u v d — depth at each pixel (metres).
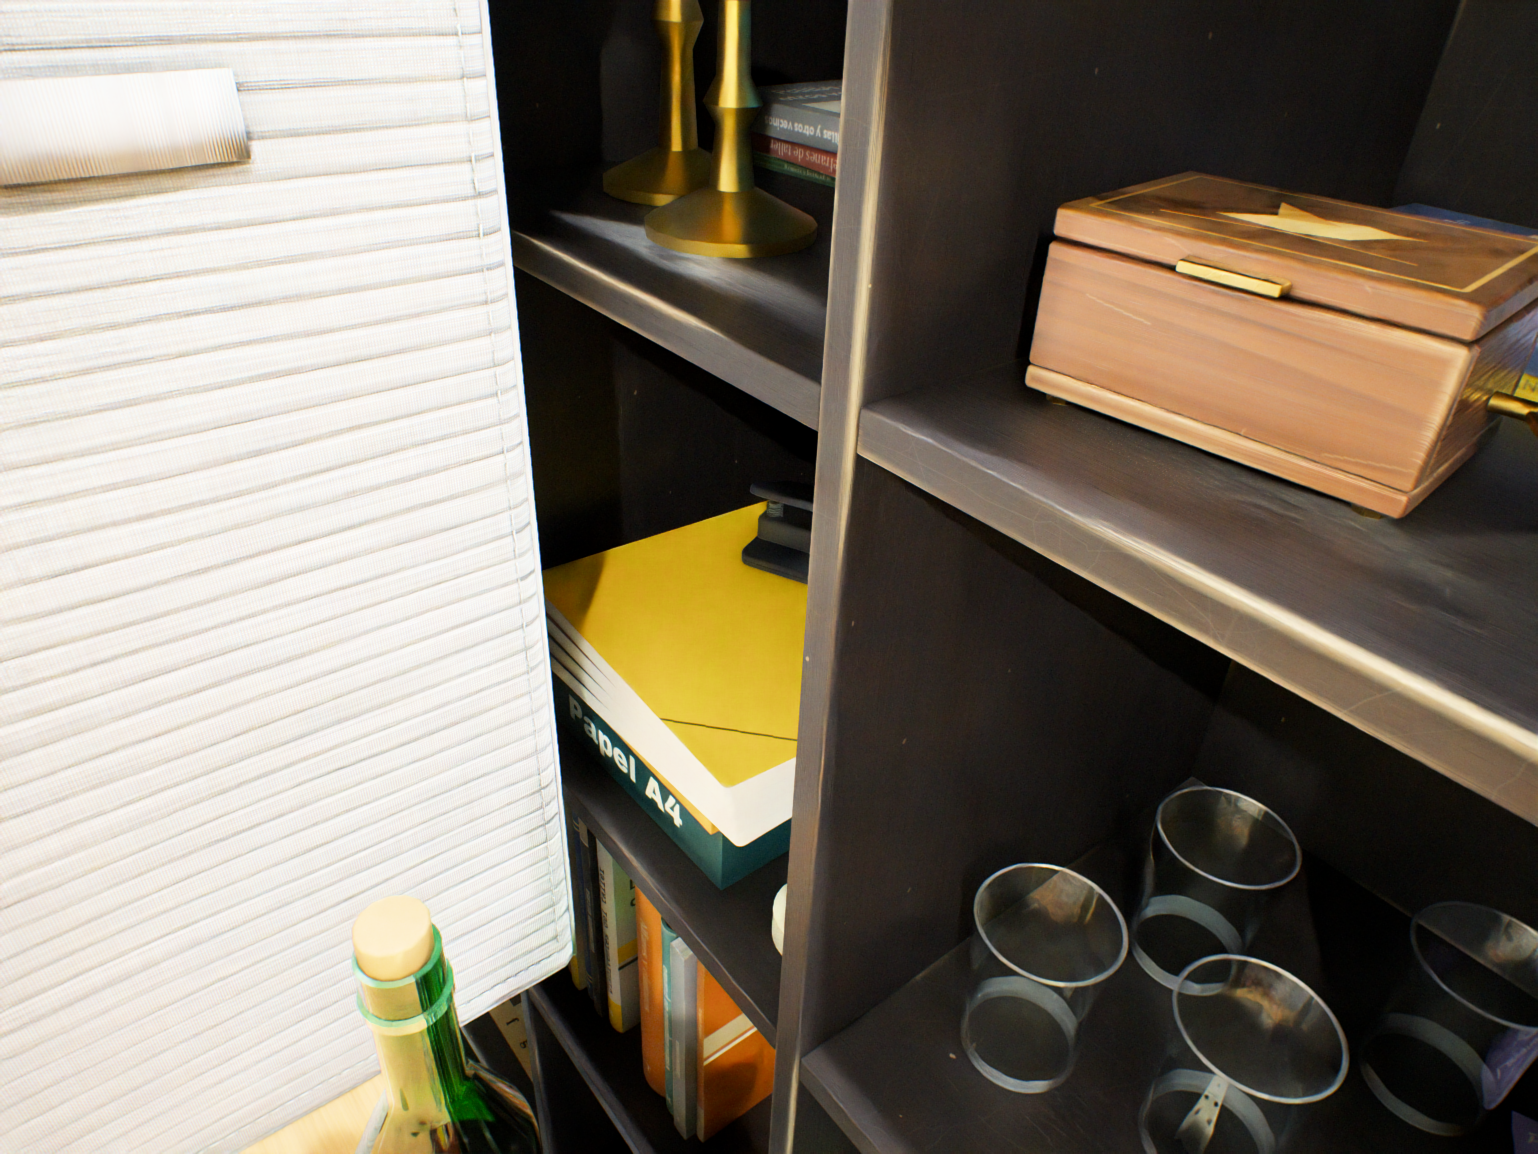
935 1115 0.514
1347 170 0.475
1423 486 0.282
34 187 0.328
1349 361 0.273
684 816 0.630
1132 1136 0.508
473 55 0.392
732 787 0.539
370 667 0.483
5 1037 0.452
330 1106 0.598
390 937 0.338
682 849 0.649
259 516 0.418
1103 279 0.314
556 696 0.734
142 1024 0.493
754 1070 0.839
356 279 0.401
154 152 0.338
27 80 0.310
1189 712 0.666
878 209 0.309
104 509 0.381
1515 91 0.464
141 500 0.387
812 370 0.365
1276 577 0.261
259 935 0.512
